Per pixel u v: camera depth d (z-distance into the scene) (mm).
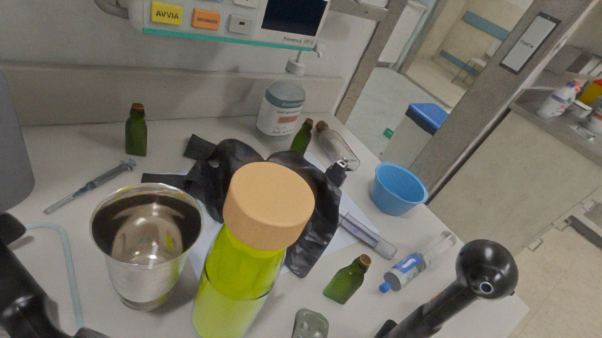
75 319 287
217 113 595
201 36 328
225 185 449
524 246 1644
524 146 1574
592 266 2410
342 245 466
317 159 612
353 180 601
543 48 1351
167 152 487
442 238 531
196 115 572
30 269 305
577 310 1959
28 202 354
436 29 5495
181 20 303
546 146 1504
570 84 1449
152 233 319
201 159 453
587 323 1900
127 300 305
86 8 395
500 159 1668
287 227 195
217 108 587
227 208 207
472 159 1780
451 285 285
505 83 1481
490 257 254
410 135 2170
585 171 1406
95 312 297
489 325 448
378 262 466
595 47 1741
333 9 540
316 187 486
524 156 1580
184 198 292
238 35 349
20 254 312
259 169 223
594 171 1382
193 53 511
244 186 206
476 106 1597
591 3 1275
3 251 272
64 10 384
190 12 305
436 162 1811
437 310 291
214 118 598
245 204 194
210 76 533
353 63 740
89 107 459
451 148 1730
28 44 388
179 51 496
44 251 321
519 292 1900
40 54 402
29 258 312
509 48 1448
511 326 460
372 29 696
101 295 309
